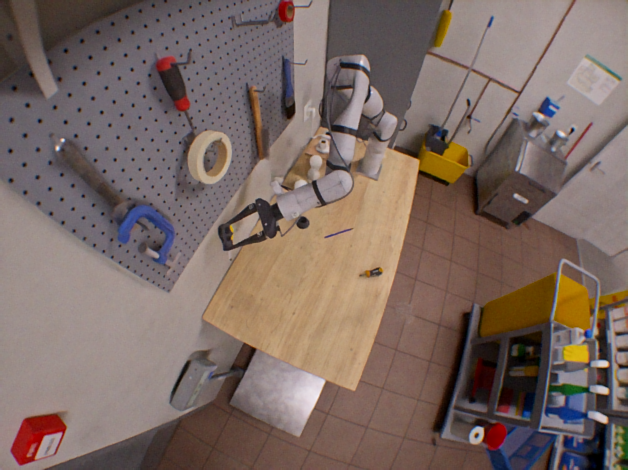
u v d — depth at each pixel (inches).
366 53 35.49
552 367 26.65
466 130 78.82
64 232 10.61
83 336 13.40
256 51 19.98
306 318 32.66
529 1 32.39
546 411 22.86
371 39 32.89
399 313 66.20
